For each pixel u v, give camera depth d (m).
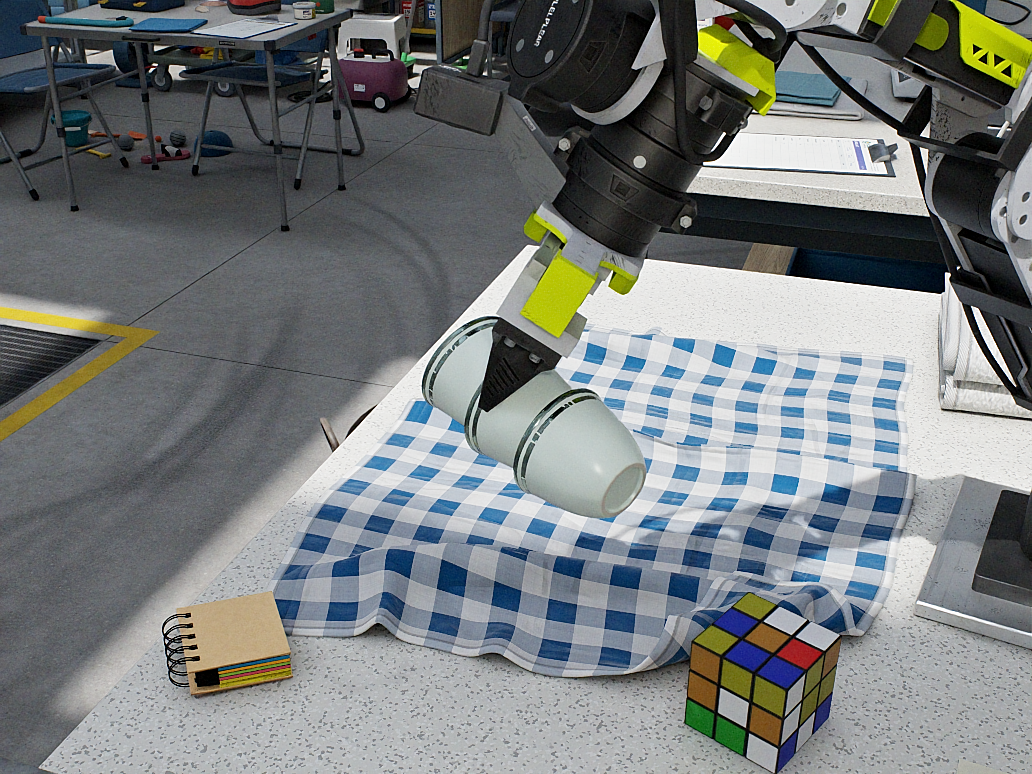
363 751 0.783
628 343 1.294
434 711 0.816
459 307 3.712
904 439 1.152
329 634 0.886
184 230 4.347
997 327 0.802
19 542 2.562
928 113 0.719
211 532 2.597
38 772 0.606
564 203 0.591
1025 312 0.744
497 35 6.997
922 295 1.480
